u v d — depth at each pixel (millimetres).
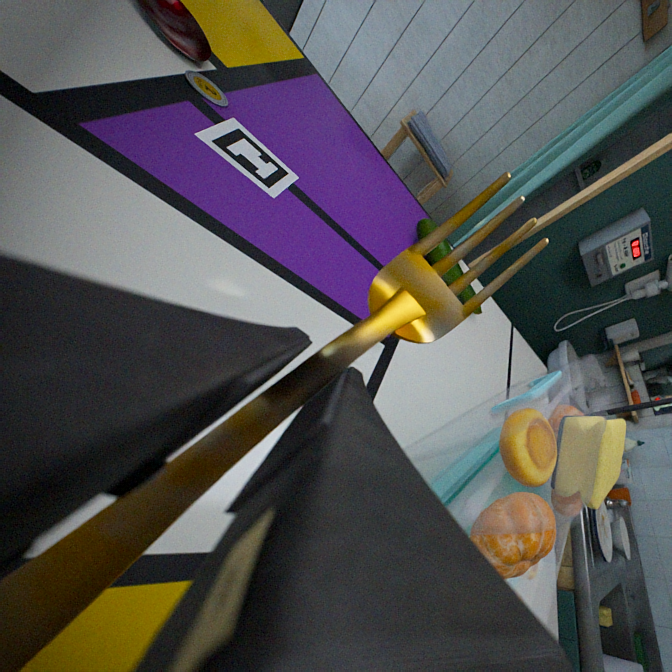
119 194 170
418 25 1109
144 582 143
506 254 1063
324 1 1065
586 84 1243
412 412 340
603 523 844
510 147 1459
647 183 830
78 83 167
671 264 998
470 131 1404
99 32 180
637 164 786
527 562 145
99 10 183
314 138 314
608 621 822
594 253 939
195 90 220
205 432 177
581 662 557
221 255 208
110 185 168
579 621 594
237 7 271
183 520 160
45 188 147
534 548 133
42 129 151
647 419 1284
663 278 1142
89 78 171
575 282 1174
